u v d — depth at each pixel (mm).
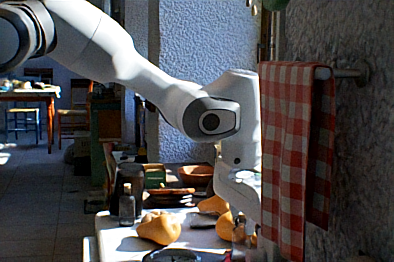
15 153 7079
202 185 2103
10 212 4561
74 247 3788
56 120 9013
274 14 2570
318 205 716
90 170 5925
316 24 832
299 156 717
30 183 5539
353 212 723
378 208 662
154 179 2068
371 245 678
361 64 679
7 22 822
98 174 5445
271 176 811
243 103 1064
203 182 2088
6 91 6833
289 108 739
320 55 818
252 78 1062
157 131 2584
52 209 4664
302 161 712
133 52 1025
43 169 6182
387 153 642
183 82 1136
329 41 788
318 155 711
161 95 1126
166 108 1121
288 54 944
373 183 672
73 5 916
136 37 4434
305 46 874
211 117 1033
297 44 904
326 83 686
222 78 1070
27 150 7297
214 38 2545
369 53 678
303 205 716
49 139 7065
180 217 1493
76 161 5878
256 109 1073
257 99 1071
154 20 2647
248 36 2577
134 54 1044
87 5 938
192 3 2505
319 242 828
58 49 920
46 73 8842
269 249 961
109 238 1319
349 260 655
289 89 739
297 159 721
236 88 1057
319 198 713
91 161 5416
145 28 4441
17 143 7812
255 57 2595
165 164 2513
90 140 5805
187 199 1808
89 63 937
